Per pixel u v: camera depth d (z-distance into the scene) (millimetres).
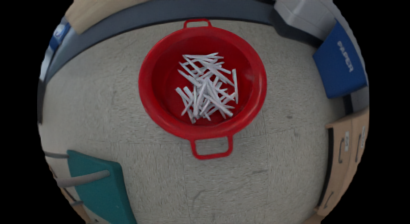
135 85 423
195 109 331
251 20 535
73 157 274
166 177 343
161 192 327
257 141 379
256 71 318
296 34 472
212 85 360
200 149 371
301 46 515
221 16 536
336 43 249
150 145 369
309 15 300
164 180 340
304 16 324
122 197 276
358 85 151
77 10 242
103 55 468
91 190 245
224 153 252
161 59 355
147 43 478
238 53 366
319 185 308
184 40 364
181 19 519
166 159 359
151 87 308
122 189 297
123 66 446
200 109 368
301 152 365
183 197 325
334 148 287
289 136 383
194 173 350
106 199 247
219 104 360
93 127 373
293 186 326
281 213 290
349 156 156
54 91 413
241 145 376
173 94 412
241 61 379
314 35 428
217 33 351
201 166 356
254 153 368
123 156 353
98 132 369
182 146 372
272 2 598
